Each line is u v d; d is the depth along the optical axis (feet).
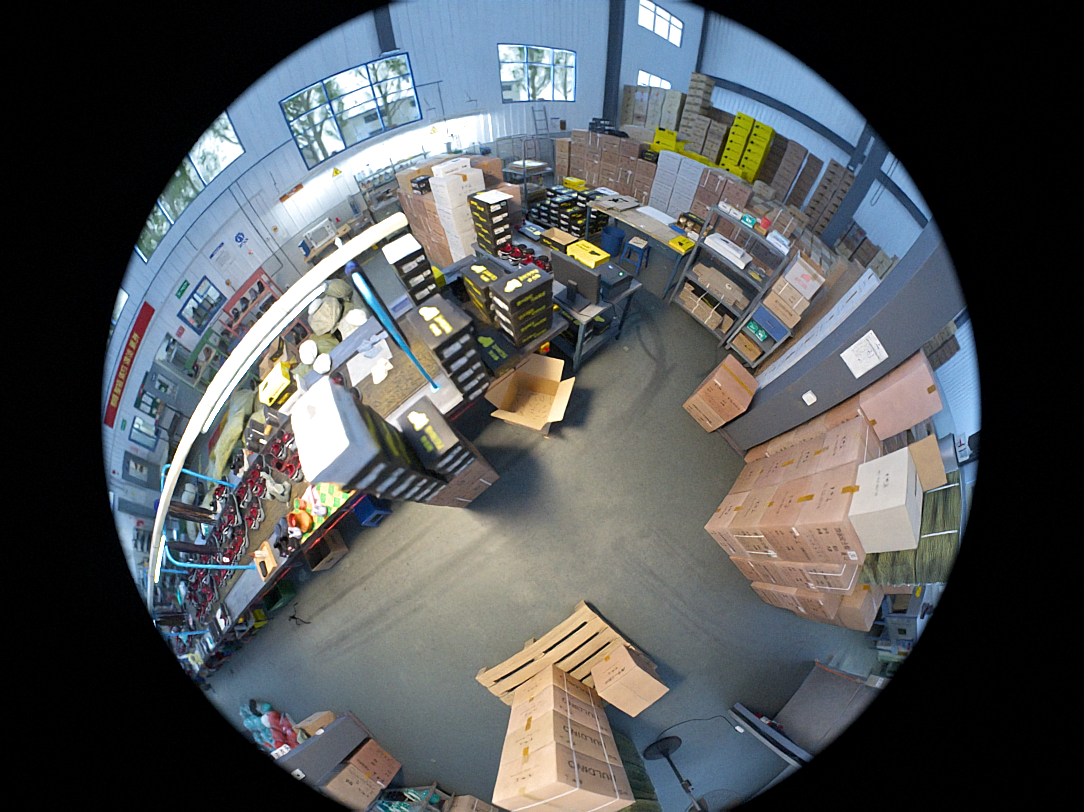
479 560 6.247
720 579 5.635
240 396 6.409
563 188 10.616
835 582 2.164
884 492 1.349
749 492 5.515
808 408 4.090
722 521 5.678
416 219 8.635
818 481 3.092
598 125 8.827
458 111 8.414
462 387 4.767
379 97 4.698
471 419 7.807
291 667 3.628
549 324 5.805
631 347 8.709
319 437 1.953
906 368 1.341
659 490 6.850
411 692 4.284
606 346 8.727
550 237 7.311
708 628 5.023
